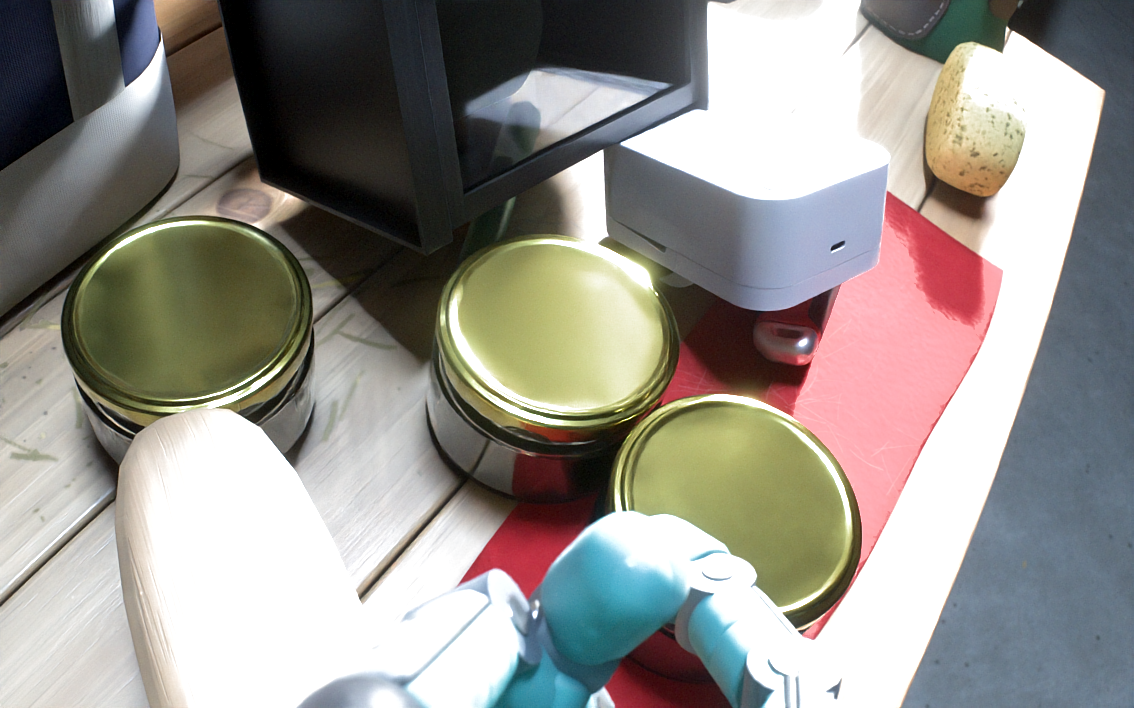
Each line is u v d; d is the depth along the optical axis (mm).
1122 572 1437
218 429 266
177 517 246
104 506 314
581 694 160
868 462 381
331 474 337
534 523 339
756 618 173
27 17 281
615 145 391
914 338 430
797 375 403
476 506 340
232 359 291
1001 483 1510
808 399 396
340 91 337
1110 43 2737
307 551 249
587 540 151
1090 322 1815
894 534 362
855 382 407
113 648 283
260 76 375
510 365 308
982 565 1402
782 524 289
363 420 353
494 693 131
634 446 296
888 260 461
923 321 439
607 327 325
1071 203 532
